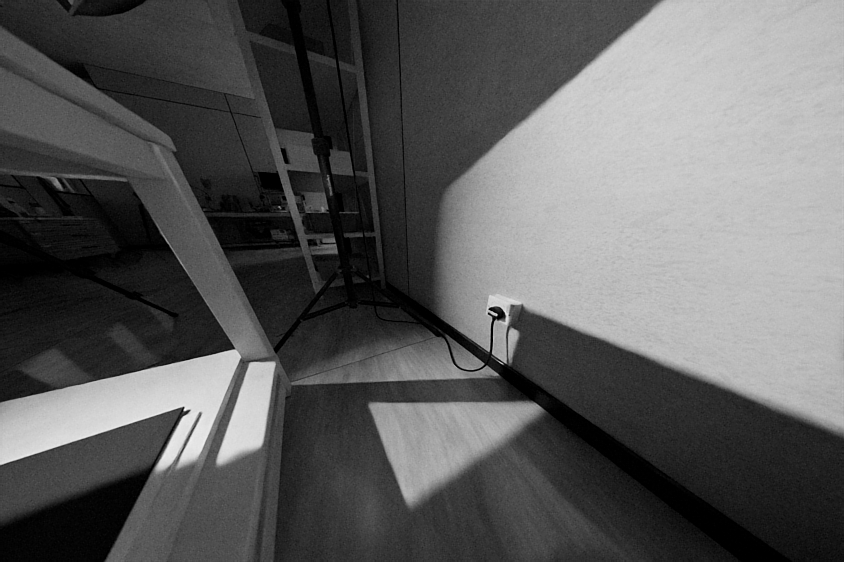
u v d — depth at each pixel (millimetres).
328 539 313
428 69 583
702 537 313
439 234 743
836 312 200
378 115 915
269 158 3584
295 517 336
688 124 244
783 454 245
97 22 1956
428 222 786
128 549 189
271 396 377
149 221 3515
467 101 499
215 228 3620
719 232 244
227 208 3378
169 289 1447
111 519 205
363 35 849
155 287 1492
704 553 298
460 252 667
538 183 406
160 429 293
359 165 1313
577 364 431
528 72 372
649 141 272
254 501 235
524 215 448
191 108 2970
